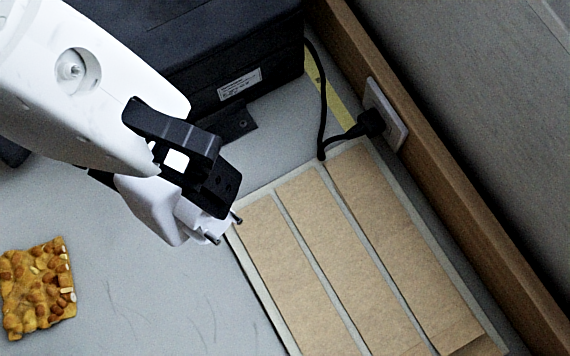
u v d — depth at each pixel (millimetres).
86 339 608
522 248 563
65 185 658
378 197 637
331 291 611
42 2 243
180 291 621
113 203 651
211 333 608
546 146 436
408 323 598
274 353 601
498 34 419
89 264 631
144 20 552
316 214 632
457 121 550
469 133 540
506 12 398
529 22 382
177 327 610
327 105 683
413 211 635
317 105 683
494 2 405
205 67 564
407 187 652
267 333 607
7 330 606
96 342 607
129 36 548
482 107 493
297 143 669
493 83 458
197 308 615
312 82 692
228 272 626
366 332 595
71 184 658
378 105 609
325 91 683
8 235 642
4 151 624
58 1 251
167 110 298
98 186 657
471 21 443
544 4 361
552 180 453
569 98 384
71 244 638
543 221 499
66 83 262
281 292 608
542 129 430
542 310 523
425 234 628
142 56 541
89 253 634
